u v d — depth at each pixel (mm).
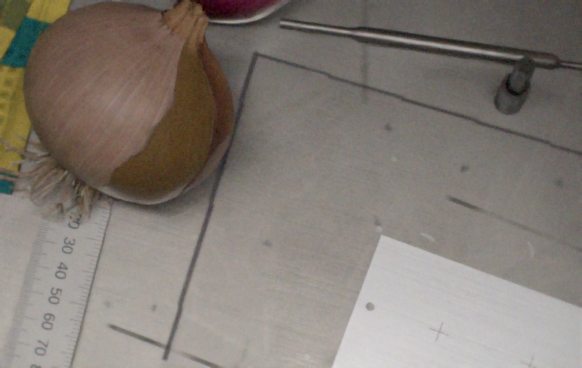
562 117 651
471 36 659
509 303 632
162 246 638
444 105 652
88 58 577
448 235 640
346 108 652
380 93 653
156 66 579
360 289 635
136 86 575
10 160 643
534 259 638
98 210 639
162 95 577
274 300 634
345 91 653
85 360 628
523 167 646
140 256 637
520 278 636
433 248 639
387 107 652
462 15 661
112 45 580
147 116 575
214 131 593
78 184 618
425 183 645
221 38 658
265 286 635
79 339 630
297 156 647
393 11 661
